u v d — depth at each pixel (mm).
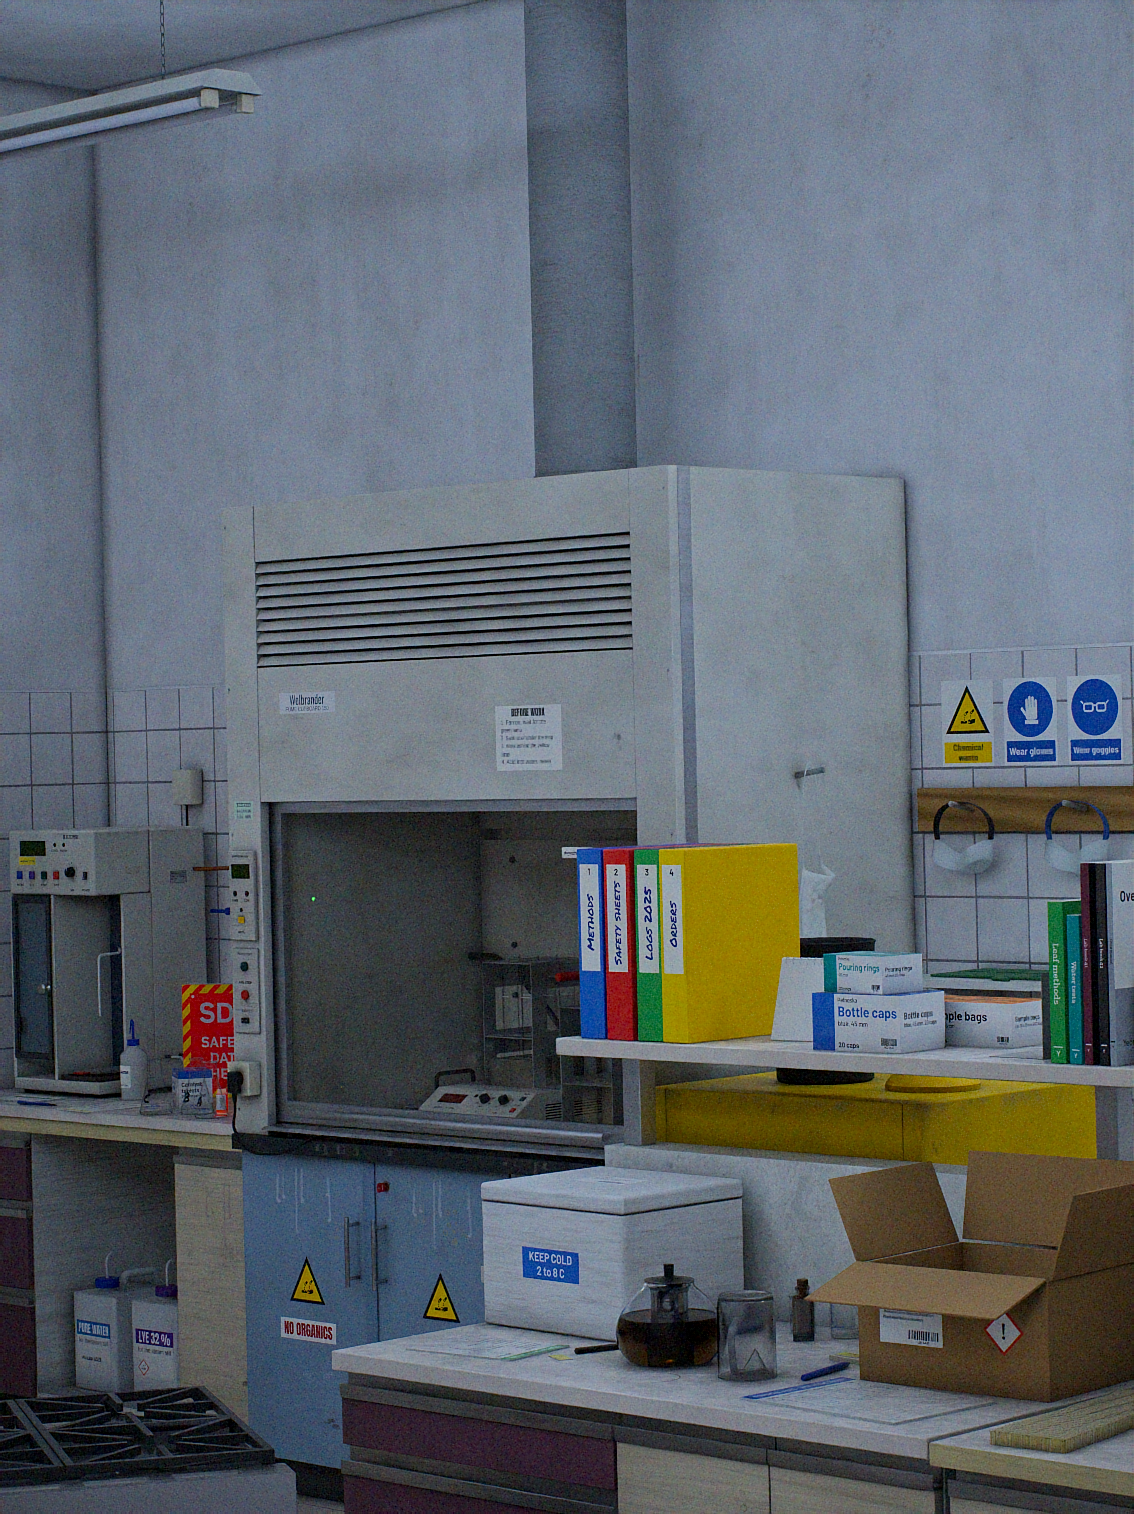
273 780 8755
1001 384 8242
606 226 8627
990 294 8260
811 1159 5771
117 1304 9653
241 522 8818
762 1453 4995
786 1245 5771
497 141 9361
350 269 9760
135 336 10400
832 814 8219
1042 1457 4628
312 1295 8706
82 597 10461
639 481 7893
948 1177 5541
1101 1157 5375
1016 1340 5040
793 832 8118
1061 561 8133
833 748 8226
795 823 8124
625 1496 5183
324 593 8955
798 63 8647
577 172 8611
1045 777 8164
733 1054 5694
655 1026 5837
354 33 9734
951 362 8341
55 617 10389
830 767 8217
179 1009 10042
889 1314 5183
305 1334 8726
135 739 10418
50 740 10357
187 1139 9217
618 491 7940
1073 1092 6015
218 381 10149
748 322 8772
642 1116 6031
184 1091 9498
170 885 10026
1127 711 8005
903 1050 5508
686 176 8905
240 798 8838
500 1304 5786
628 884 5868
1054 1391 5015
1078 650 8095
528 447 9301
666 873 5810
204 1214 9198
